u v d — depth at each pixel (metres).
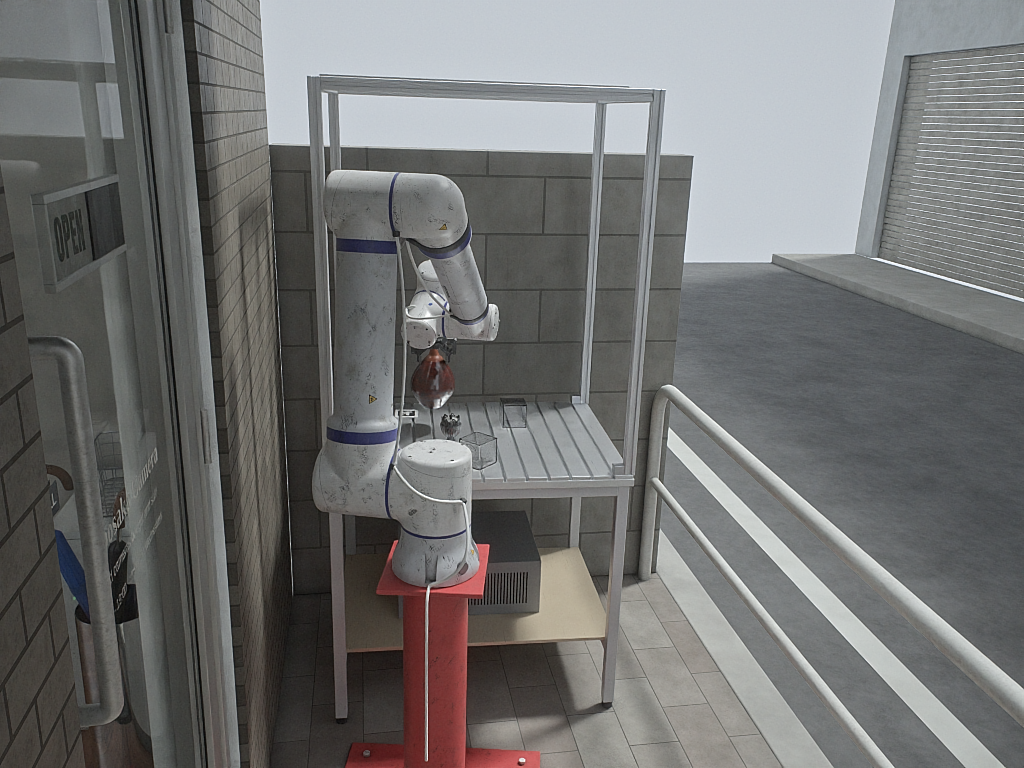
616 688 2.770
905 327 8.358
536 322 3.072
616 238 3.030
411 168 2.840
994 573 3.823
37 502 0.738
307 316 2.928
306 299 2.911
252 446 2.148
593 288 2.902
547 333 3.092
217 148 1.732
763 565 3.812
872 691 3.002
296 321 2.927
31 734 0.720
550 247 2.999
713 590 3.596
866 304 9.362
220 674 1.876
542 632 2.647
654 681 2.811
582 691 2.750
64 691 0.797
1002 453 5.221
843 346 7.583
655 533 3.420
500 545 2.786
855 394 6.255
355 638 2.589
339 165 2.681
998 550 4.031
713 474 4.762
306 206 2.821
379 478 1.890
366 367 1.868
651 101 2.132
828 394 6.235
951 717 2.889
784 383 6.462
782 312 8.853
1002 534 4.189
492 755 2.450
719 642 3.032
